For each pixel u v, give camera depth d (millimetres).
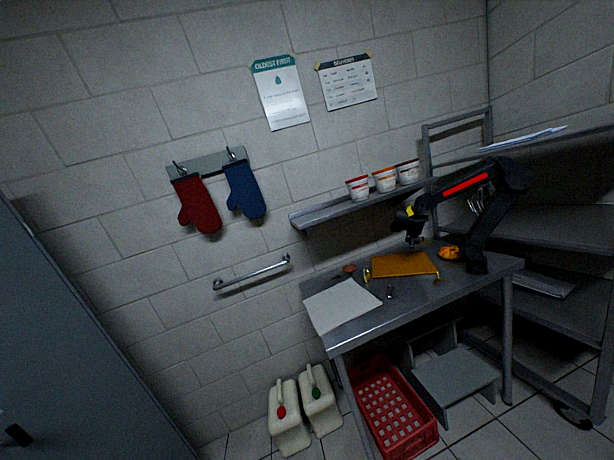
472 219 1035
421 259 859
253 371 1104
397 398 1064
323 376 1066
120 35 684
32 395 483
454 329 1001
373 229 1087
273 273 1005
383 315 621
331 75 865
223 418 1127
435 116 1028
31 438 426
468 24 963
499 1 915
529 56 886
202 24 728
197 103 777
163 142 780
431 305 615
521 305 843
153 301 899
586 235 628
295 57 817
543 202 1010
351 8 830
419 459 826
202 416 1090
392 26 883
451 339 1043
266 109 833
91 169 745
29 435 425
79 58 673
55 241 766
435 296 630
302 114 870
